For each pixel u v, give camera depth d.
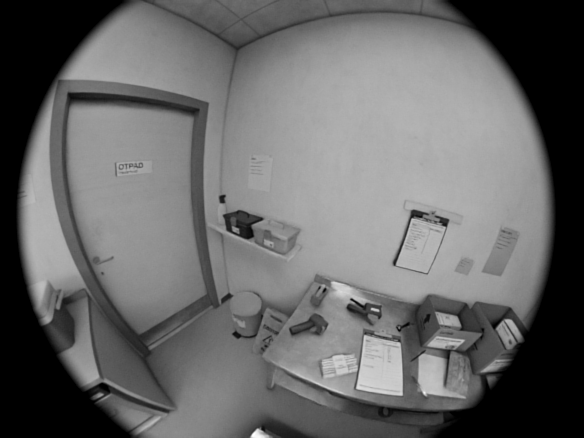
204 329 1.169
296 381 0.683
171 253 1.021
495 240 0.328
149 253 0.844
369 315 0.626
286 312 1.212
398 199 0.625
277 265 1.121
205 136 0.984
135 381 0.269
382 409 0.362
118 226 0.615
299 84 0.718
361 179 0.702
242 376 0.799
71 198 0.310
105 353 0.216
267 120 0.887
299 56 0.654
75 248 0.316
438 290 0.555
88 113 0.269
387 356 0.403
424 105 0.431
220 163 1.192
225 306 1.530
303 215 0.917
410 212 0.604
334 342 0.518
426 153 0.499
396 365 0.349
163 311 0.955
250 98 0.909
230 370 0.830
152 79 0.475
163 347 0.817
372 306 0.678
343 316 0.664
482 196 0.362
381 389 0.269
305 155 0.823
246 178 1.085
